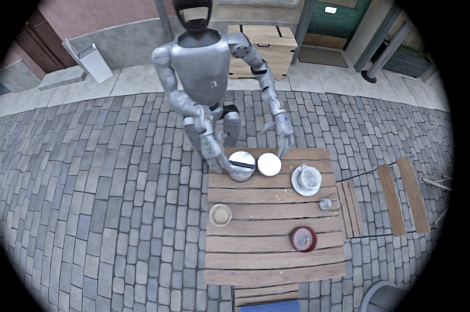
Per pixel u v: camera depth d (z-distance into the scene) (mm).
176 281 1157
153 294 1115
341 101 1764
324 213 651
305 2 1338
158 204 1410
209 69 557
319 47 2175
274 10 1492
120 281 1154
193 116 595
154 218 1369
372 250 1128
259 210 677
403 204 1248
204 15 1590
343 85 1857
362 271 1076
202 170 1492
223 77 613
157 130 1709
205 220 1343
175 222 1351
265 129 680
